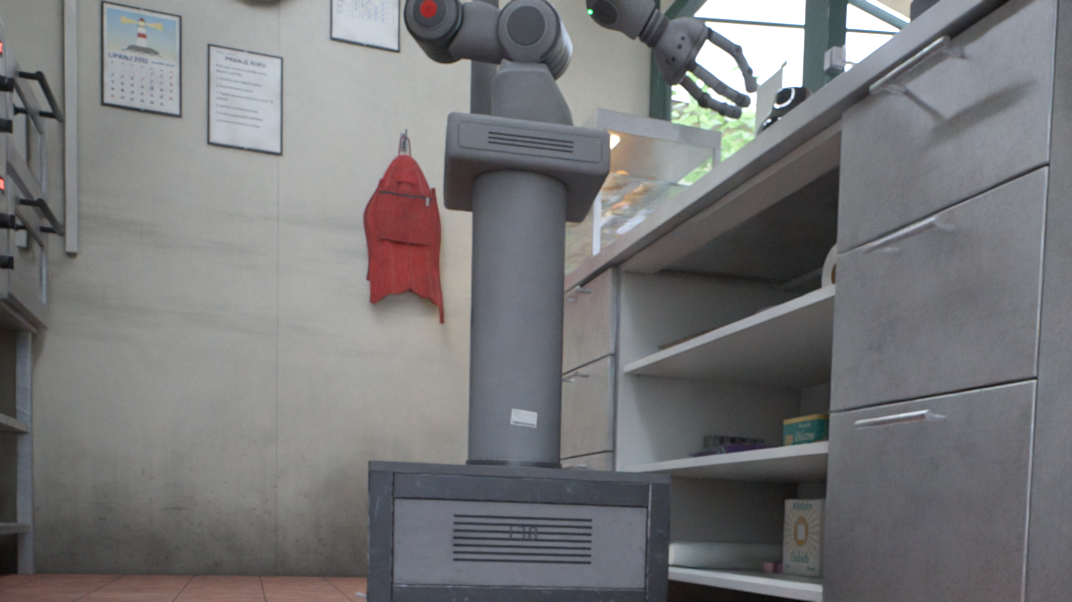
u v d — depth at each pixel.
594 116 3.104
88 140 3.300
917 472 1.434
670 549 2.487
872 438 1.537
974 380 1.323
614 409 2.675
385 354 3.682
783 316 1.884
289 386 3.573
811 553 2.230
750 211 2.101
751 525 2.815
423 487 1.732
